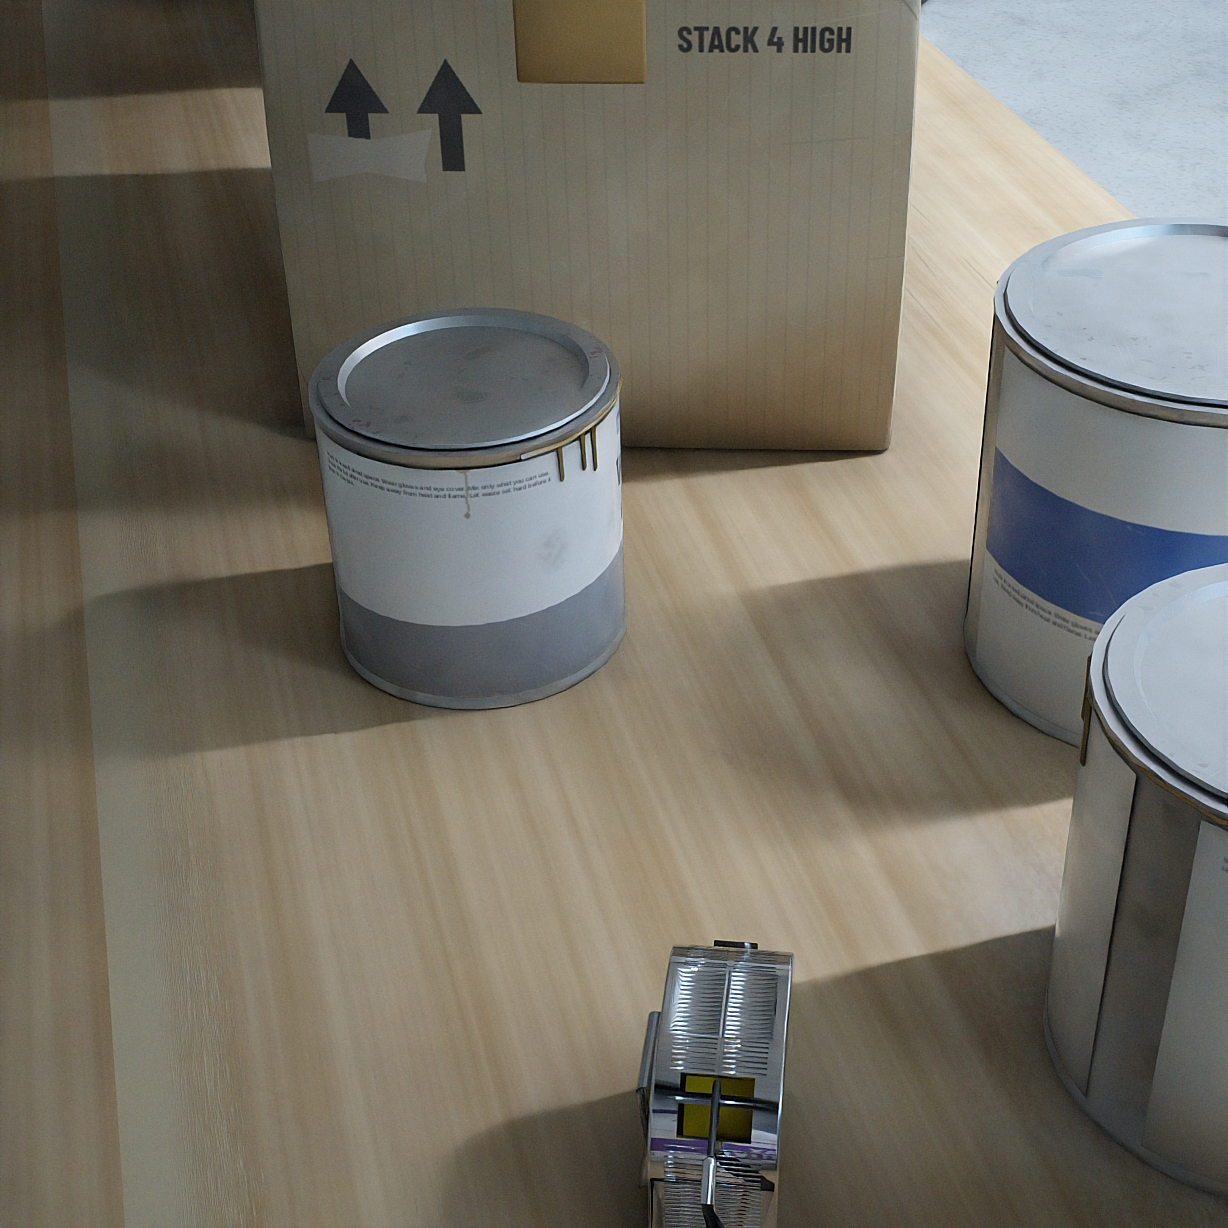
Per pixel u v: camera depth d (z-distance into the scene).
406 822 0.615
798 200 0.729
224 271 0.947
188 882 0.596
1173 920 0.457
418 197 0.743
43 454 0.809
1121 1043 0.490
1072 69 1.744
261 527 0.758
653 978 0.557
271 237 0.978
